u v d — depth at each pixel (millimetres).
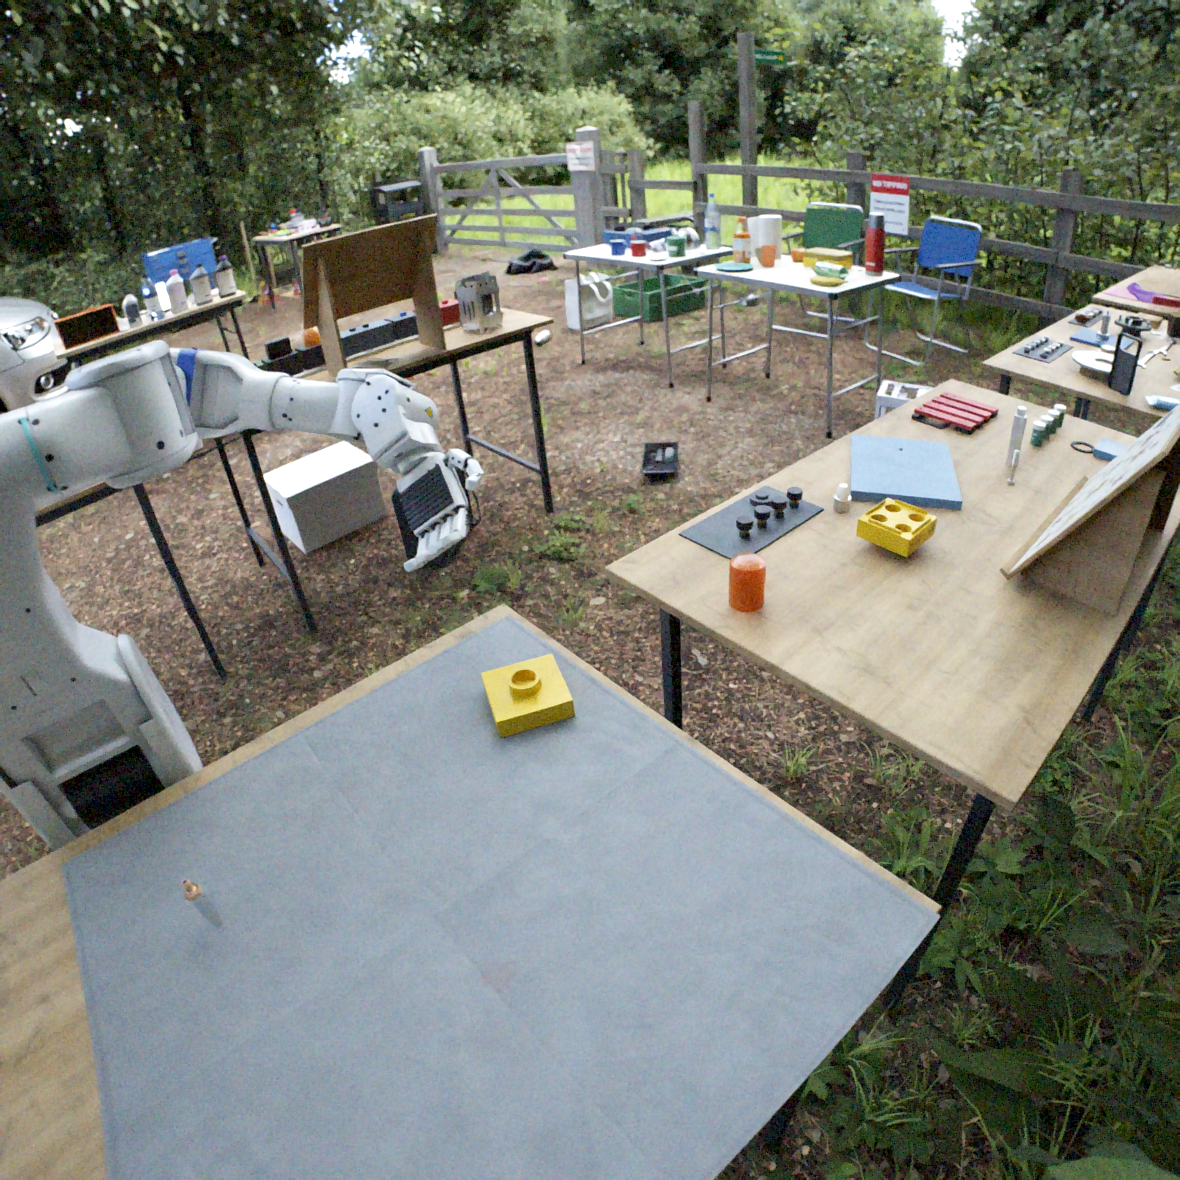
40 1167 472
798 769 1701
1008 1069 1008
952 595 1014
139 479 688
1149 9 12588
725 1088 505
